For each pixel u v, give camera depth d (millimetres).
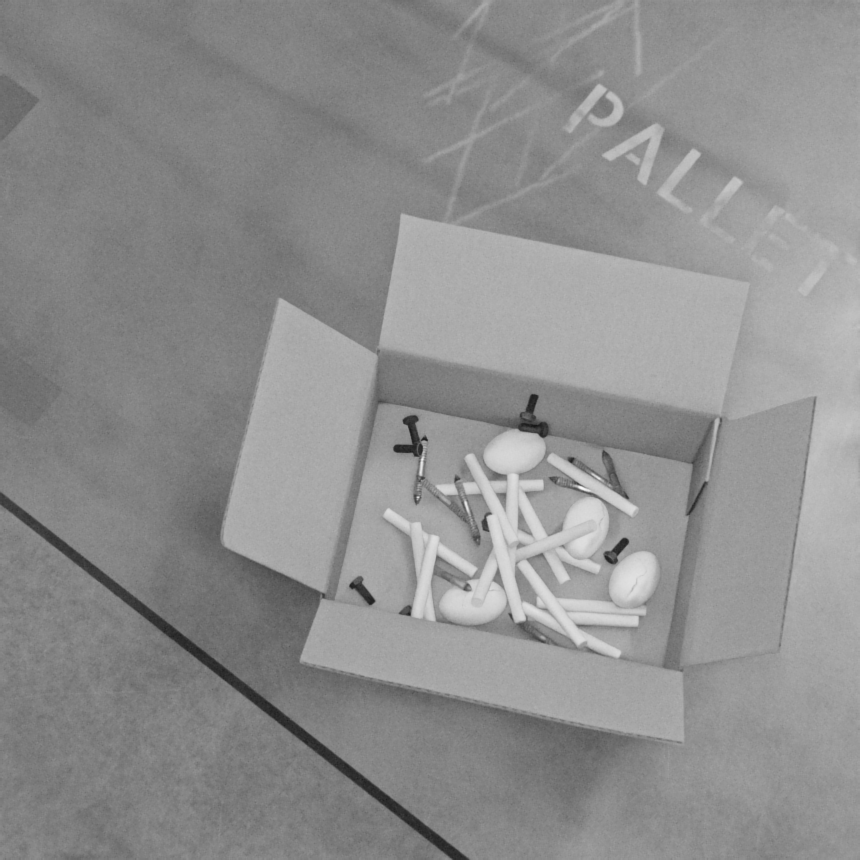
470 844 1743
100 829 1735
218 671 1785
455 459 1852
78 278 1912
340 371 1715
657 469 1854
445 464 1850
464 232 1718
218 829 1737
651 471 1853
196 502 1840
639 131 1979
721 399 1732
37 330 1893
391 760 1766
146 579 1815
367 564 1817
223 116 1973
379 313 1907
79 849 1729
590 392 1745
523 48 2007
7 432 1858
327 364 1704
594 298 1721
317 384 1693
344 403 1715
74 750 1757
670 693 1618
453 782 1761
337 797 1749
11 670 1779
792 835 1753
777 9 2029
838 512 1853
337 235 1933
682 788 1764
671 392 1734
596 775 1766
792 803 1762
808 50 2014
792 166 1970
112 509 1836
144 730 1764
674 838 1749
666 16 2023
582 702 1582
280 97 1982
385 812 1746
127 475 1847
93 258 1919
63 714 1767
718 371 1726
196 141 1963
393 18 2014
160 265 1918
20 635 1790
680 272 1710
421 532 1807
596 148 1971
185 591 1812
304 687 1786
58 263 1916
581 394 1752
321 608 1653
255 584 1816
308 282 1916
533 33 2013
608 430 1823
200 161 1956
